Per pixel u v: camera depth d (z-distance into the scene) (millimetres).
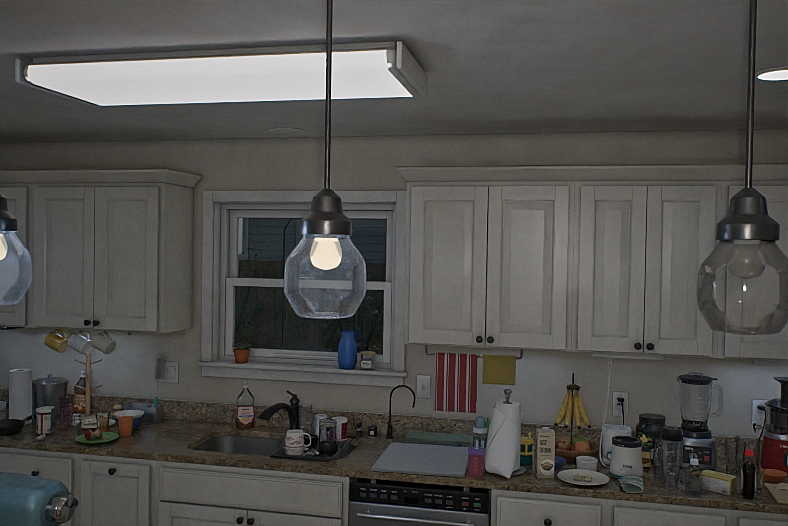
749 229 1163
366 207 3874
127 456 3395
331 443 3416
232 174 3954
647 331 3194
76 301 3799
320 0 1737
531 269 3298
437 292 3391
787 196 3066
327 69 1352
